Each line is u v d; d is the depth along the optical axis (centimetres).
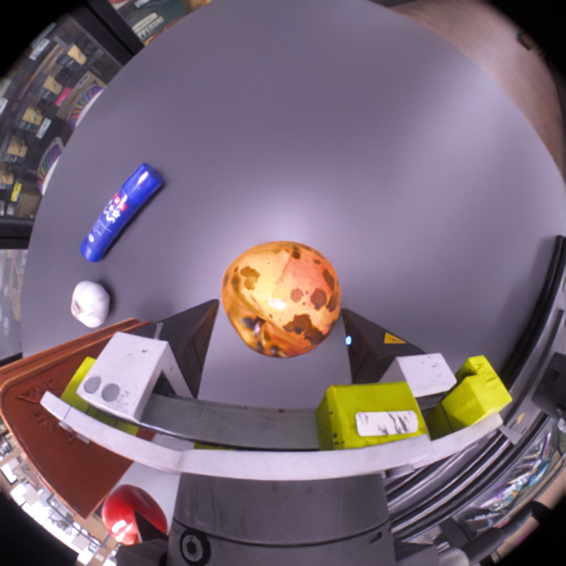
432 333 16.3
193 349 8.2
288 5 12.1
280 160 15.6
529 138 11.7
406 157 14.7
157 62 14.5
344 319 11.9
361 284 16.3
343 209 15.7
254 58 14.2
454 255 15.4
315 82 14.4
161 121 15.7
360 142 14.9
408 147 14.6
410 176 14.9
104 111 15.7
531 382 11.8
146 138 16.0
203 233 16.7
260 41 13.7
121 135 16.0
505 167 13.4
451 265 15.5
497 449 14.6
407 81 13.4
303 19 12.7
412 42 11.9
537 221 13.5
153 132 15.8
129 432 5.3
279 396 17.8
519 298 15.0
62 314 19.2
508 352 15.7
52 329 19.9
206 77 14.8
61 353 8.3
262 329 12.4
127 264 17.5
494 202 14.2
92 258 15.6
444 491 17.1
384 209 15.5
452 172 14.4
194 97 15.2
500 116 12.2
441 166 14.5
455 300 15.8
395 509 19.7
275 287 9.2
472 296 15.6
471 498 48.0
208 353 17.8
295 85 14.5
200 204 16.4
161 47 14.1
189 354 7.7
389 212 15.5
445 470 14.8
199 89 15.0
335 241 16.1
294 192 15.8
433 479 15.1
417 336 16.4
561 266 11.6
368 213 15.6
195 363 8.4
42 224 18.2
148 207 16.7
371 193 15.4
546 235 13.5
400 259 15.8
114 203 14.0
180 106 15.4
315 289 9.5
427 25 63.0
